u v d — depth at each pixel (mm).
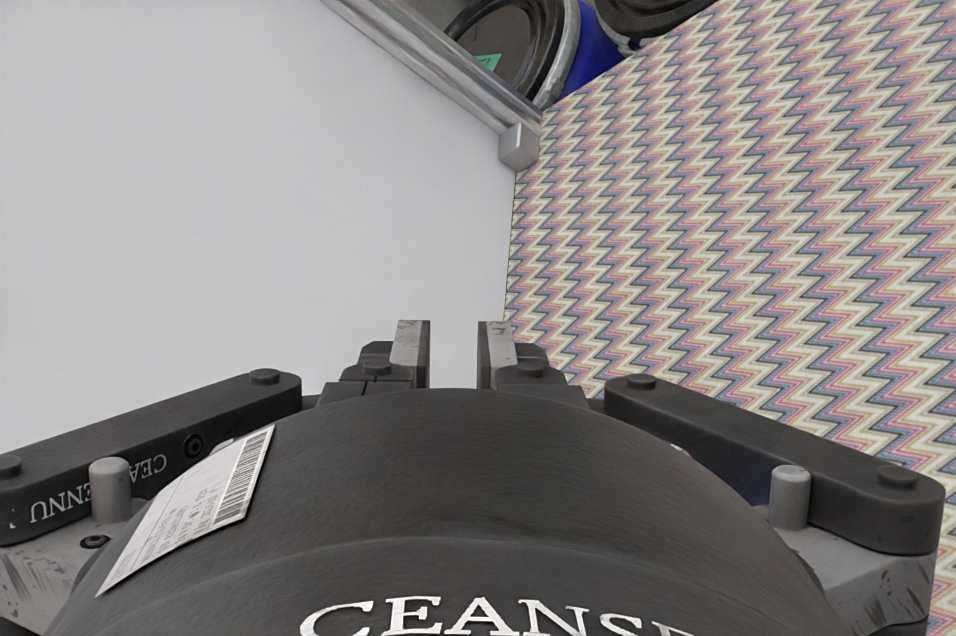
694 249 724
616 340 743
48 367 564
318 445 76
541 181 902
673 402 163
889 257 601
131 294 615
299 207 735
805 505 136
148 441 143
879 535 130
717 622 56
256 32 763
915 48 655
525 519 62
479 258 859
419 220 822
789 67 733
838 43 707
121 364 595
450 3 2692
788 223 670
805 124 697
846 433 572
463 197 871
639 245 769
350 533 60
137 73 673
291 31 790
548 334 803
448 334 801
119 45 671
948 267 570
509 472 69
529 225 887
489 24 1567
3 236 571
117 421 150
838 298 616
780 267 659
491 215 890
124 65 668
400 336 203
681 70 824
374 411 81
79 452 138
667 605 55
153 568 65
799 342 623
